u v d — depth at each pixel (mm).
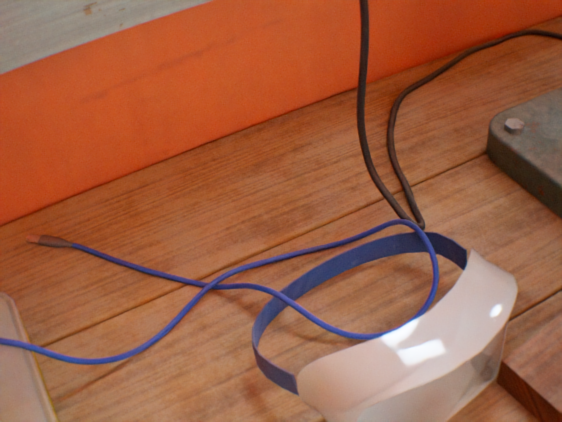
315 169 651
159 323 533
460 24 773
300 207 615
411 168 640
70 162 640
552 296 516
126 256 590
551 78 733
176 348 514
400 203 607
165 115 662
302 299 538
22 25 522
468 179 622
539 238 561
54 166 634
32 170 625
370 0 697
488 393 460
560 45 784
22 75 570
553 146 595
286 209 615
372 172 578
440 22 757
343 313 524
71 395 489
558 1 828
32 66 570
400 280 543
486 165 634
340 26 698
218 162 672
